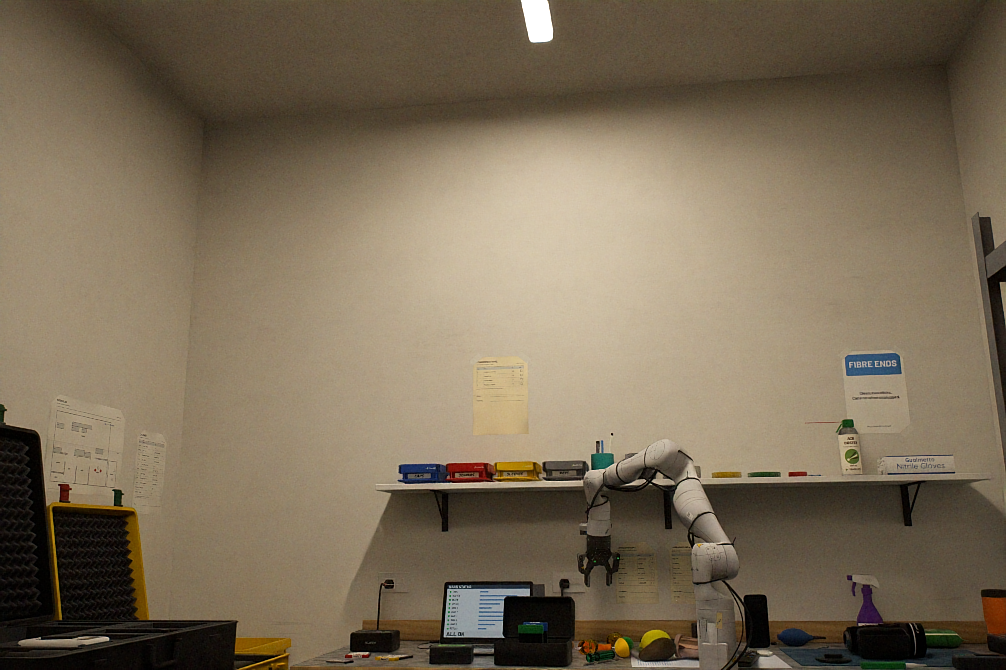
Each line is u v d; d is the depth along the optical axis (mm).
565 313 3450
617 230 3495
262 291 3653
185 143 3696
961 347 3213
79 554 2695
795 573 3124
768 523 3173
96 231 3045
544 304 3470
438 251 3582
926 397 3192
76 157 2951
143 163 3364
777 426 3243
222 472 3505
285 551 3400
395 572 3315
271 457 3490
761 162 3473
